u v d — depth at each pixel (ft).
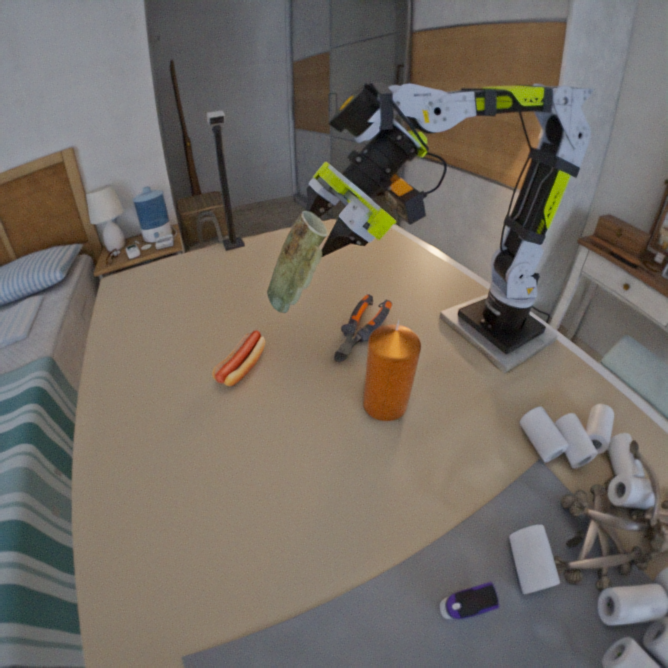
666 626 0.577
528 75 3.172
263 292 2.469
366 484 1.314
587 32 2.358
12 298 3.509
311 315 2.240
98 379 1.735
